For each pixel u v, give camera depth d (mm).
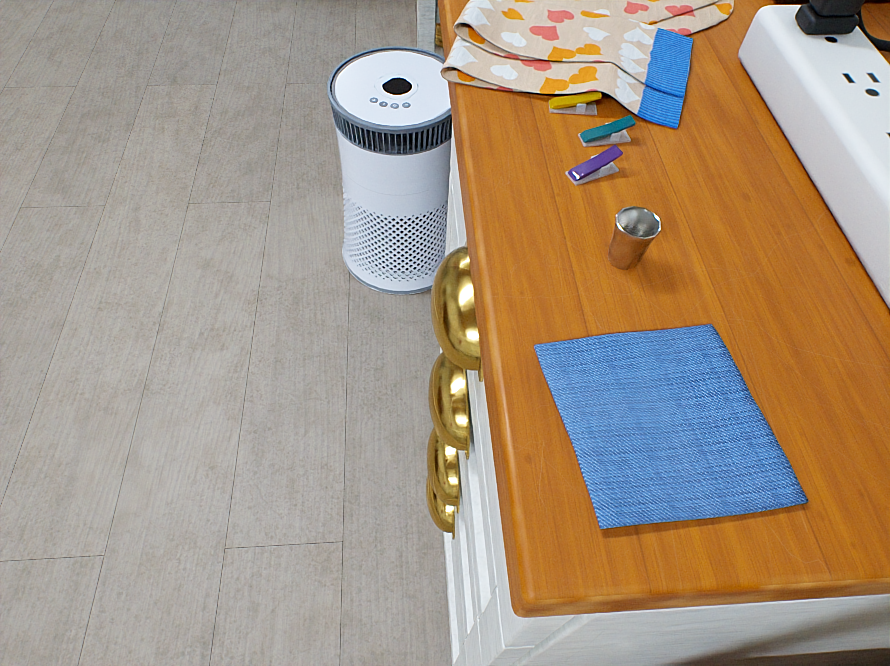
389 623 862
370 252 1134
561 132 316
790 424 224
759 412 223
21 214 1293
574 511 203
